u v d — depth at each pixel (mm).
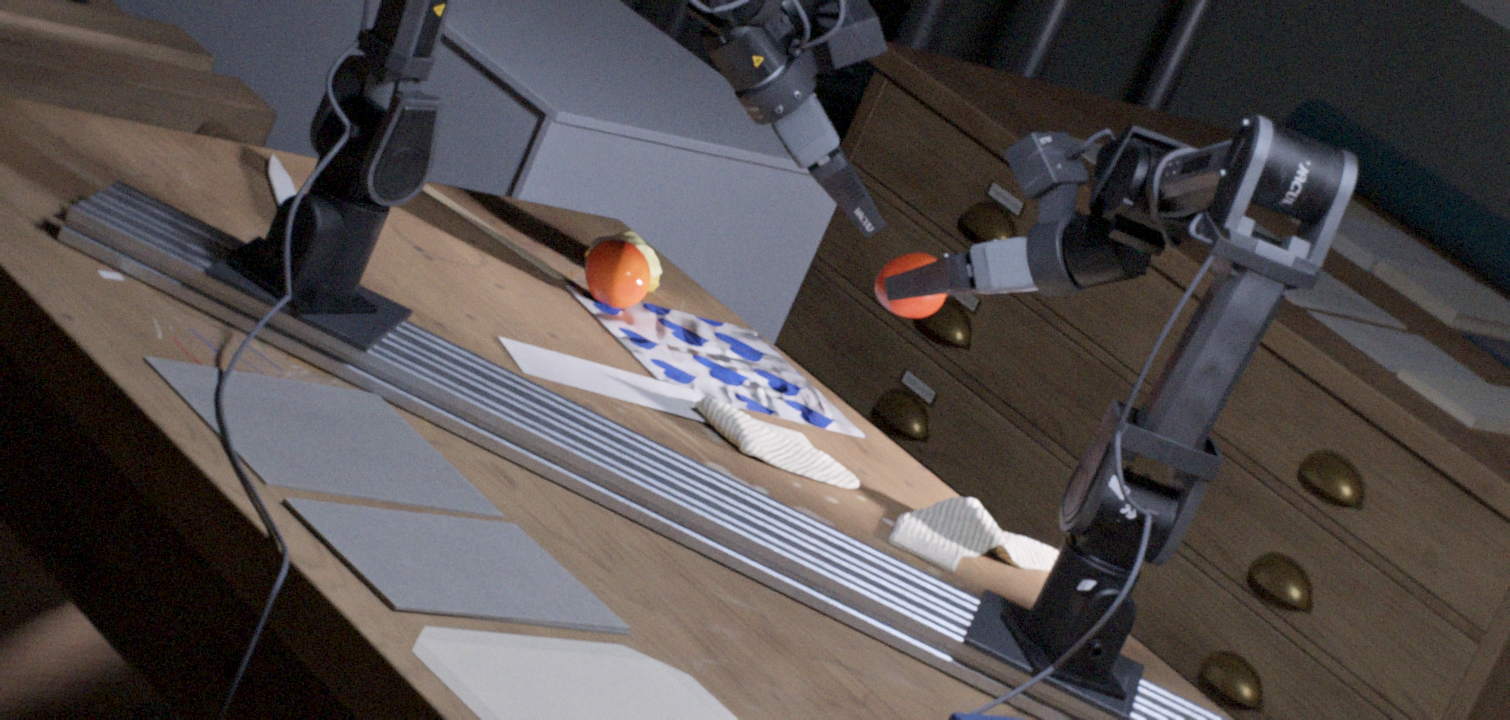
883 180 5170
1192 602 4721
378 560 2822
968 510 3443
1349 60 5783
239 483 2860
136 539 2986
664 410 3426
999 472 4964
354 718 2778
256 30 4795
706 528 3128
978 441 4996
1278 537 4641
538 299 3577
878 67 5182
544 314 3543
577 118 4407
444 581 2838
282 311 3139
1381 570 4532
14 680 3890
